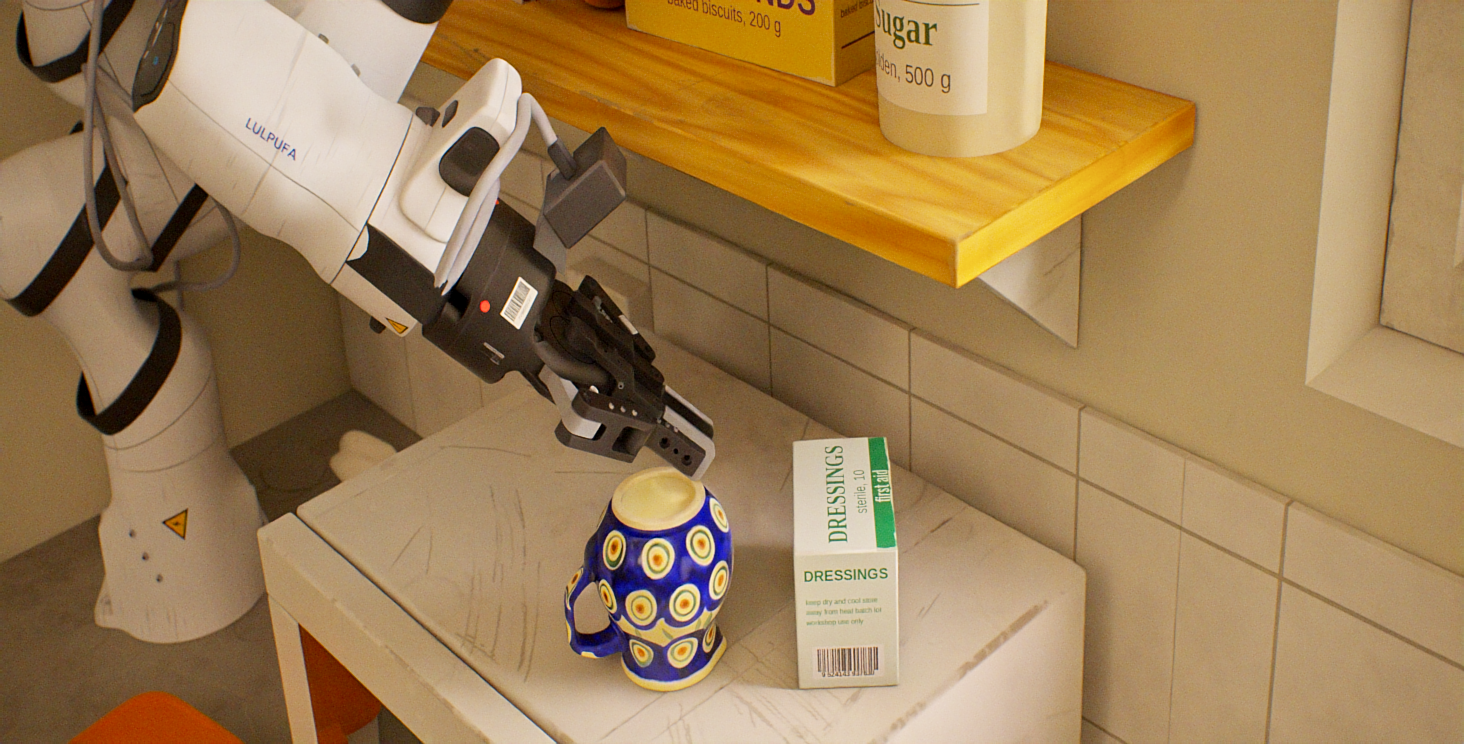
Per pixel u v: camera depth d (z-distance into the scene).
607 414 0.870
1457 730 0.903
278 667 1.486
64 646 1.534
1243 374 0.959
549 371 0.879
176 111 0.812
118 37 1.314
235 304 1.782
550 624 1.015
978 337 1.116
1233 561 0.989
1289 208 0.905
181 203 1.419
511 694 0.965
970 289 1.110
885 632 0.931
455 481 1.159
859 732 0.914
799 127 0.937
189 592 1.519
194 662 1.500
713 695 0.949
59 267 1.375
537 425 1.214
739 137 0.931
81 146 1.395
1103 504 1.057
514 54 1.078
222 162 0.821
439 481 1.160
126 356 1.433
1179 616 1.034
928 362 1.147
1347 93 0.881
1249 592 0.987
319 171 0.828
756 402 1.220
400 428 1.822
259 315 1.805
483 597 1.043
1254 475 0.973
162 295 1.720
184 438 1.482
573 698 0.956
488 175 0.825
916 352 1.153
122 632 1.546
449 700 0.965
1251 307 0.942
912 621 0.993
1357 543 0.919
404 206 0.837
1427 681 0.909
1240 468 0.979
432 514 1.126
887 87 0.898
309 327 1.853
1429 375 0.928
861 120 0.939
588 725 0.935
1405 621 0.909
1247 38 0.896
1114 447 1.037
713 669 0.968
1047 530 1.102
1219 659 1.019
